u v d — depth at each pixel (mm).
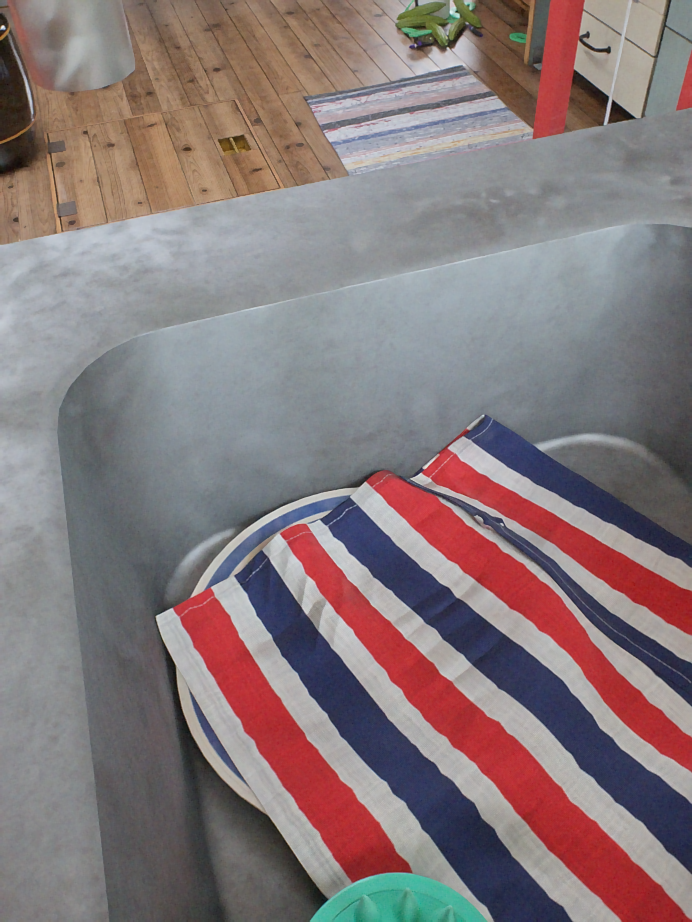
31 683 267
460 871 360
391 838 362
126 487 425
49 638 279
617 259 459
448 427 505
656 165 478
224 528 500
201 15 3140
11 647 277
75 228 2136
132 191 2253
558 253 444
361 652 429
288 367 437
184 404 431
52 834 235
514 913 350
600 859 353
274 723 407
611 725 401
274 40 2944
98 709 278
